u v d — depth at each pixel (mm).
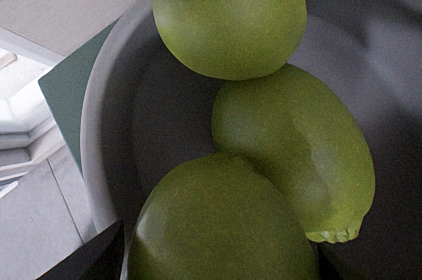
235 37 99
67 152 1065
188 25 104
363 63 162
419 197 138
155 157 178
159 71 195
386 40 146
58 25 467
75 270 76
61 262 80
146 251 87
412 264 130
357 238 139
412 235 134
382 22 141
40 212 1020
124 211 136
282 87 120
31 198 1046
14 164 909
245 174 97
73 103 225
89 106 146
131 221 136
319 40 173
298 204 107
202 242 80
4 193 1081
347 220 105
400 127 148
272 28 98
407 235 135
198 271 76
